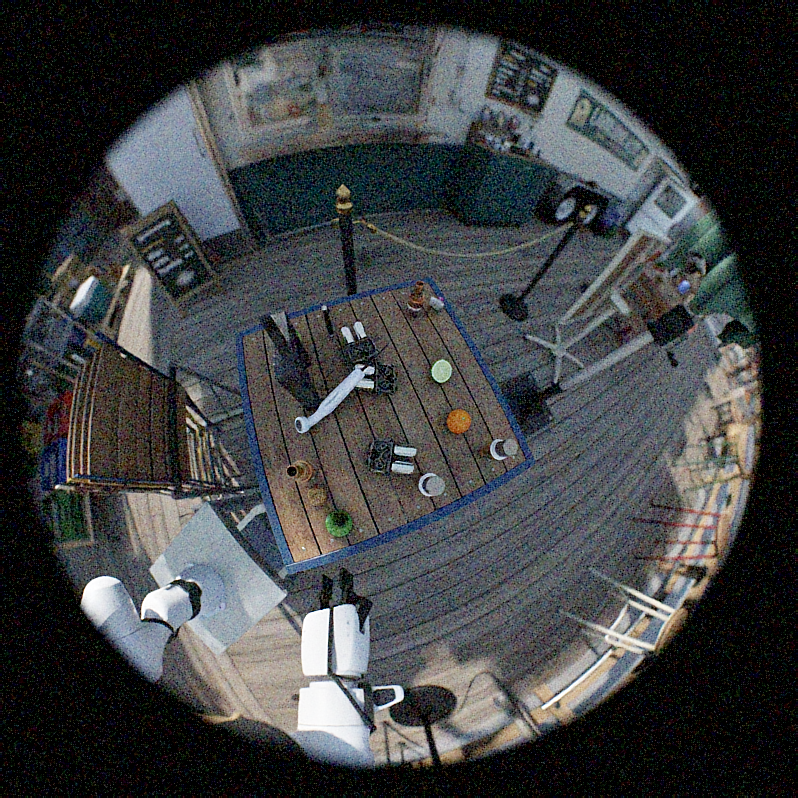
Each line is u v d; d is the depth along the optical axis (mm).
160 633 201
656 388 1598
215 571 472
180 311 1402
